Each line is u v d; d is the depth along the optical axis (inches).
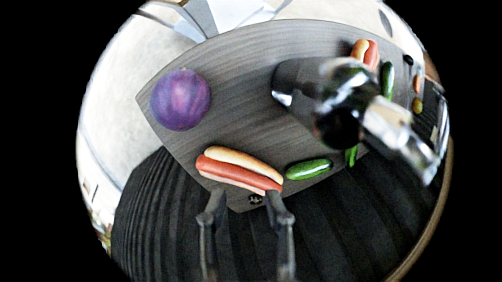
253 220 10.03
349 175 10.05
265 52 3.86
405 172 6.64
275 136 6.46
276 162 7.64
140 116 29.47
